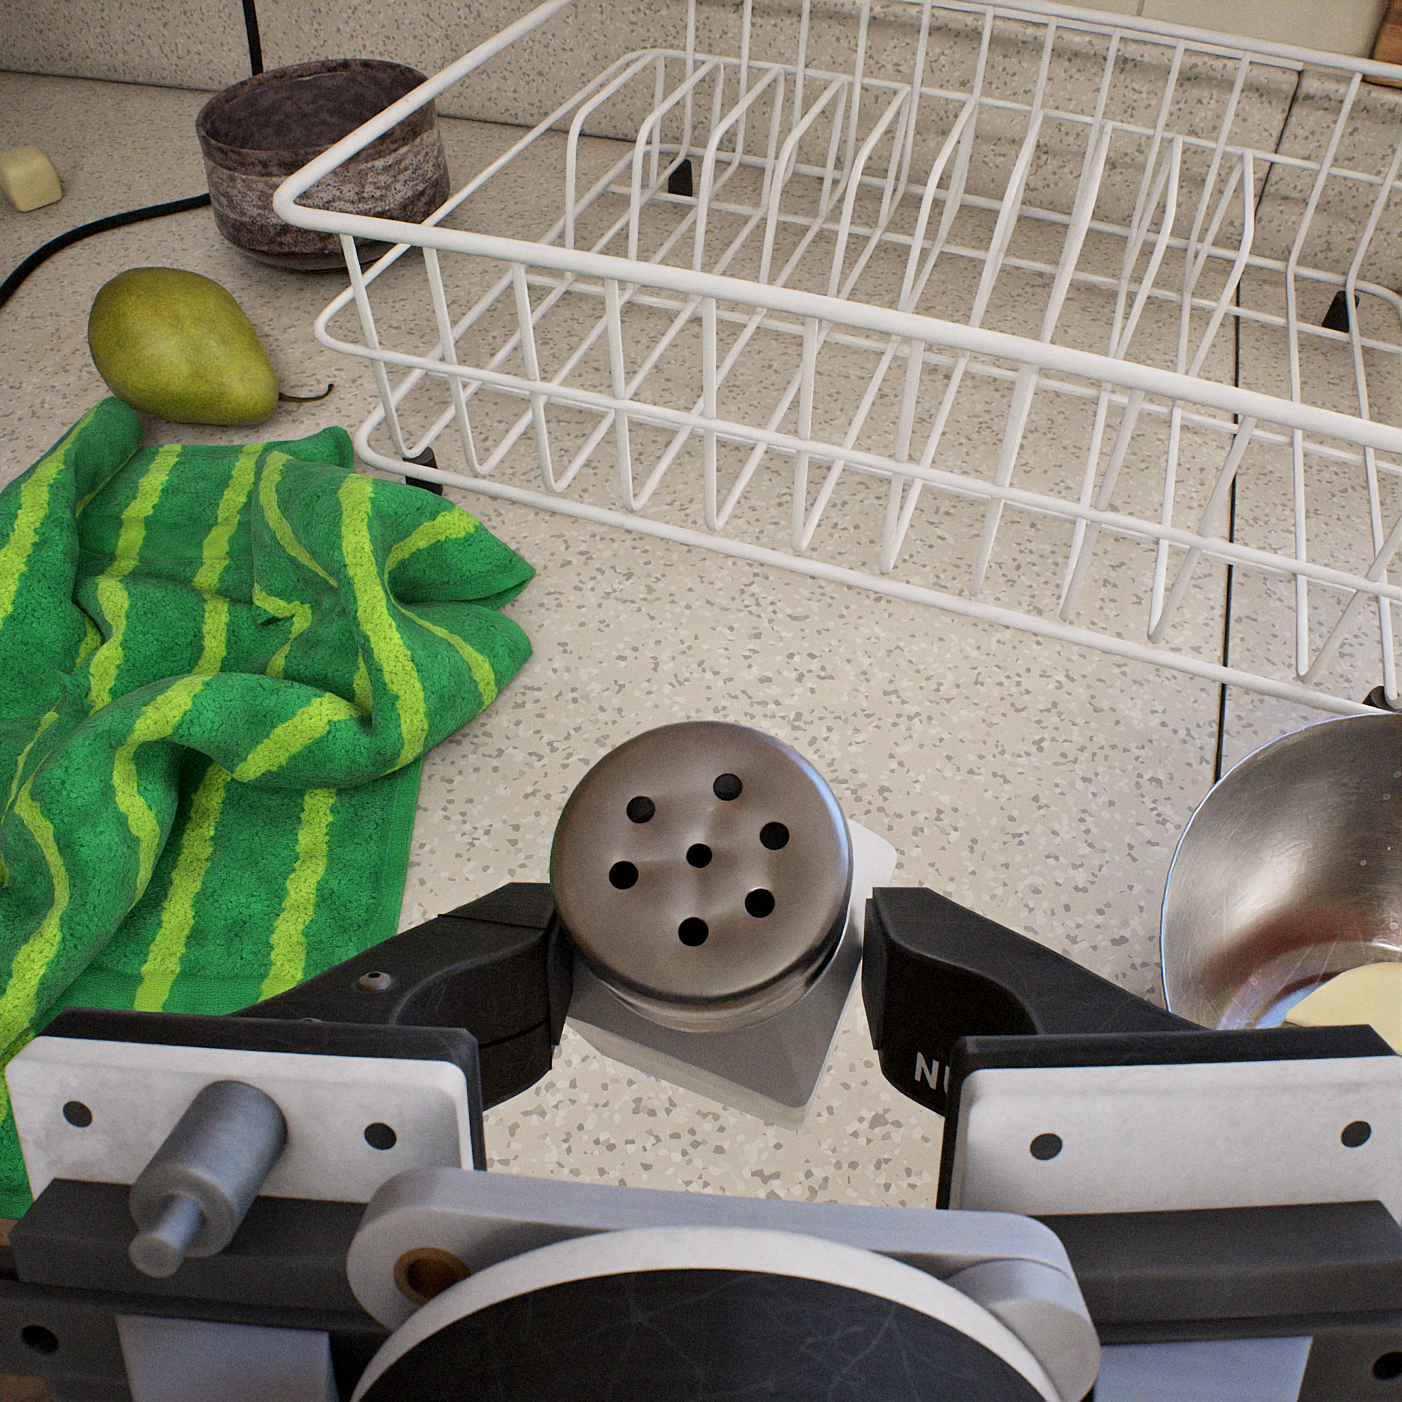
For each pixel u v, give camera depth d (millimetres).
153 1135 99
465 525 376
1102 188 597
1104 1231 97
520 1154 278
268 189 505
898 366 512
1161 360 523
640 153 460
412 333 527
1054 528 439
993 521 347
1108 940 320
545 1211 81
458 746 364
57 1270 94
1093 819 348
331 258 532
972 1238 81
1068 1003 132
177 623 371
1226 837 283
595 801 154
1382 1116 96
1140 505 450
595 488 451
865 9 533
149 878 303
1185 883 269
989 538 352
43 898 289
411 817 341
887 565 377
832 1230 81
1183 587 339
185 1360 88
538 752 363
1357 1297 92
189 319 438
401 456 464
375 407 487
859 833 184
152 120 711
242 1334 91
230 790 346
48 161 614
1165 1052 102
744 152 654
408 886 330
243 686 315
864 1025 303
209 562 414
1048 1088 97
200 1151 88
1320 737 285
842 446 433
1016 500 335
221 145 499
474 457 408
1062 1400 78
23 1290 94
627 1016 168
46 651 363
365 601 335
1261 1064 99
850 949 171
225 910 318
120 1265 94
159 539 422
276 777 331
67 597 366
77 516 418
